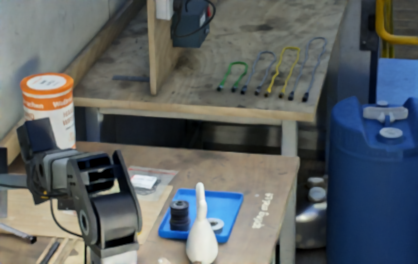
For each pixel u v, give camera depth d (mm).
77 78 3167
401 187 3383
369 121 3507
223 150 4790
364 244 3476
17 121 2787
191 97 3072
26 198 2518
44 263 2217
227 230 2369
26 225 2401
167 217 2418
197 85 3155
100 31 3414
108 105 3071
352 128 3368
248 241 2331
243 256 2274
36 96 2617
